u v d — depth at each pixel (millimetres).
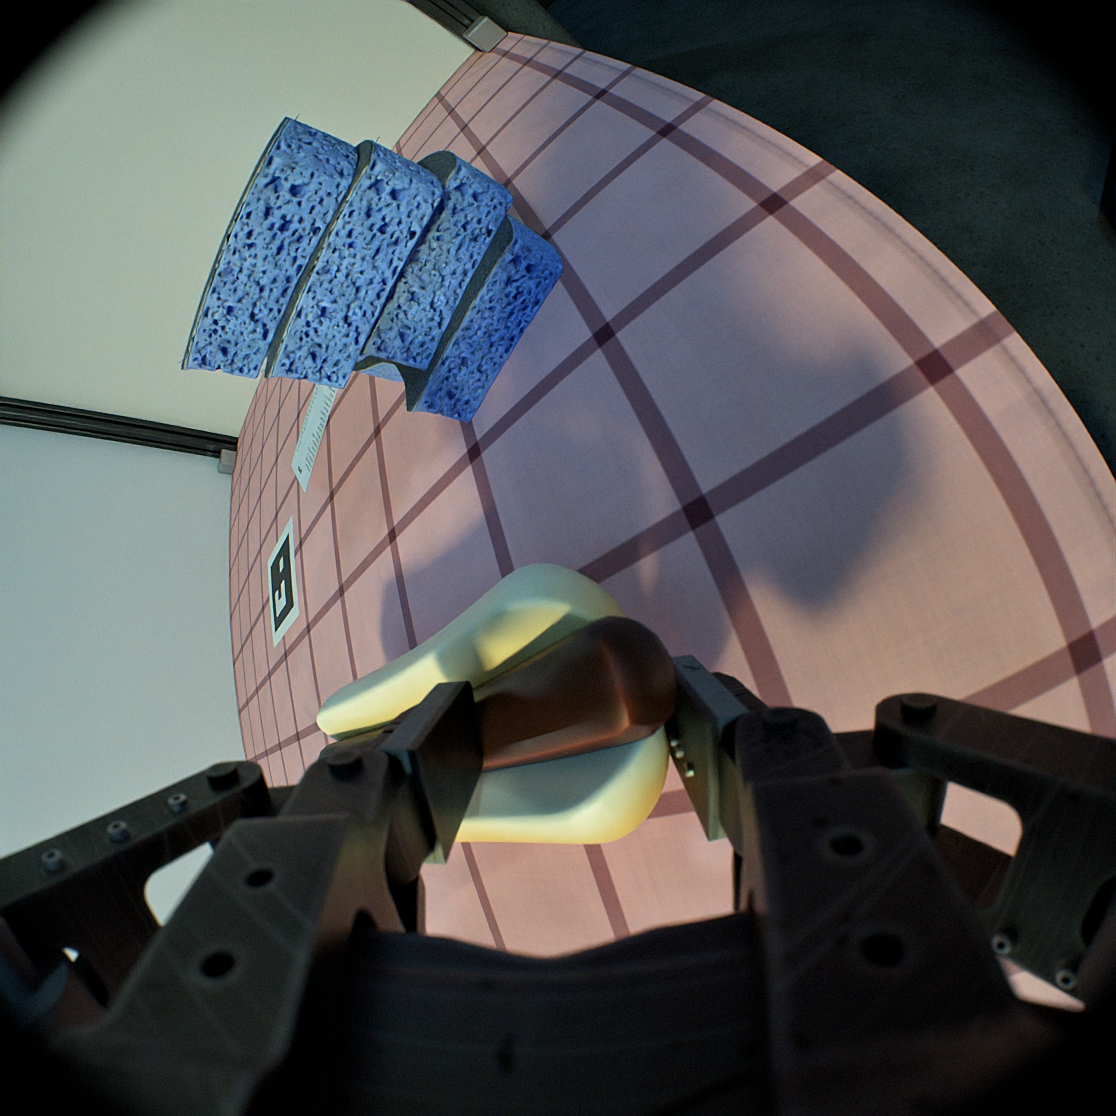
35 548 338
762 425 97
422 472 194
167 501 516
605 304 131
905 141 505
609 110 136
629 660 65
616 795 68
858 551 81
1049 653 51
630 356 124
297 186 84
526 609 81
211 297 95
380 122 299
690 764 69
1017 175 357
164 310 377
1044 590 53
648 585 115
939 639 68
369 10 186
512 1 733
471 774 85
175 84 169
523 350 156
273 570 361
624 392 125
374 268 112
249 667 427
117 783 325
